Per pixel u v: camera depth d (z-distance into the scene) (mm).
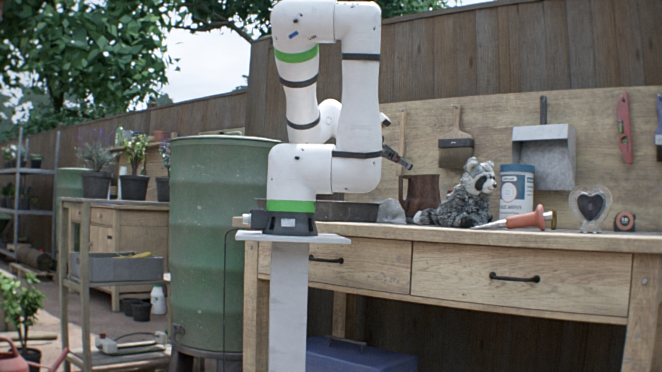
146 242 4682
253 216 1589
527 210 1907
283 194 1567
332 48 2819
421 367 2408
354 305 2517
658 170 1730
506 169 1928
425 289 1637
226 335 2355
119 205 4448
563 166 1919
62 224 2693
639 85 1859
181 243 2406
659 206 1723
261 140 2391
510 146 2108
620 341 1857
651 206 1742
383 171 2481
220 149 2350
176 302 2430
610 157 1849
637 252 1211
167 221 4852
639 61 1858
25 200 6250
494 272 1499
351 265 1813
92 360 2577
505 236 1441
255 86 3166
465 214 1694
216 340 2351
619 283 1273
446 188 2280
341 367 1904
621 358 1847
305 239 1489
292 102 1701
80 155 2685
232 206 2357
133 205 4602
